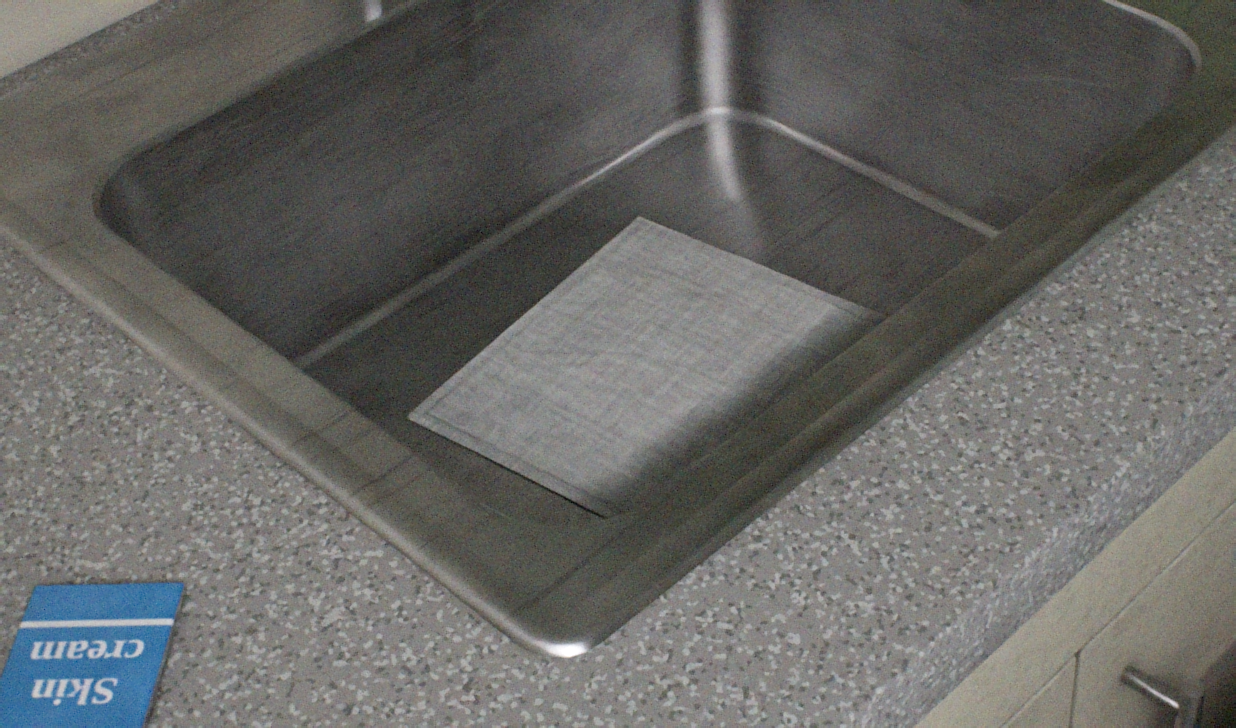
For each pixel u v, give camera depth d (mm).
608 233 1163
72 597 727
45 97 1004
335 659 701
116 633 711
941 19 1090
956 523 729
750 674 681
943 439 764
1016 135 1089
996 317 813
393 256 1113
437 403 1056
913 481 747
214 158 997
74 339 853
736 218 1165
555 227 1172
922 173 1159
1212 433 796
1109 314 814
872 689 672
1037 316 816
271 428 793
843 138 1197
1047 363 793
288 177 1036
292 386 814
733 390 1046
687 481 753
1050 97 1057
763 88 1230
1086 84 1034
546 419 1040
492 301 1122
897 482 748
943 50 1100
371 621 713
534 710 676
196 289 1021
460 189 1131
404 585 726
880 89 1153
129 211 966
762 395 1041
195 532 756
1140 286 826
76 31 1049
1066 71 1040
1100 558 878
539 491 1000
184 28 1047
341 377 1081
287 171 1034
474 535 740
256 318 1058
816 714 666
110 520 764
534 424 1037
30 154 964
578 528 739
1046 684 903
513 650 698
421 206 1114
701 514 738
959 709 836
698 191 1189
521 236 1168
